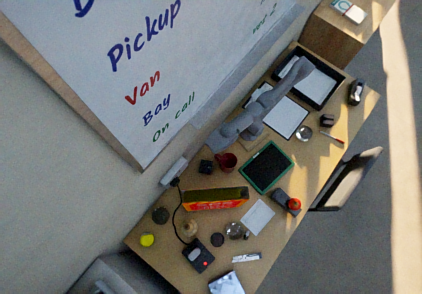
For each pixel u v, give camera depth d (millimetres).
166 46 495
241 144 1377
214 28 614
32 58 286
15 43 262
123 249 1338
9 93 308
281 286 1848
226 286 1124
